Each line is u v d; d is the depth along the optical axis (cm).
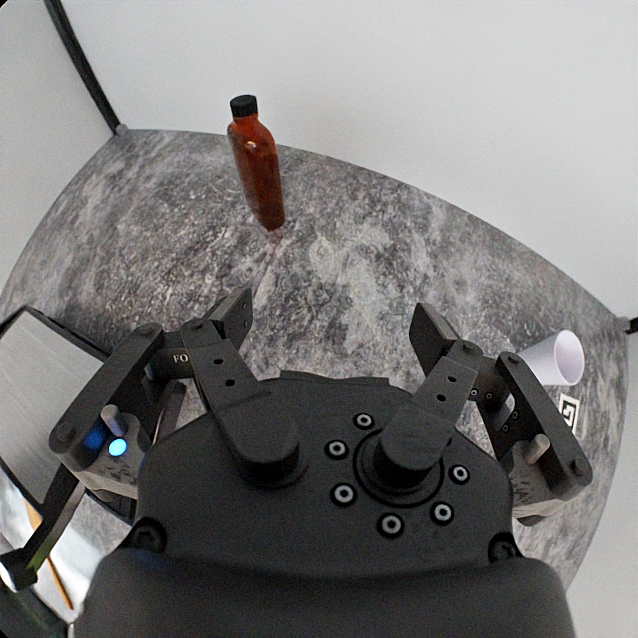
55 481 12.1
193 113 43.6
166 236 39.6
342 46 24.0
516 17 10.5
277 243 39.7
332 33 22.3
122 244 38.9
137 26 20.2
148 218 40.7
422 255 40.5
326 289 37.8
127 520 20.9
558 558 23.5
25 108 19.7
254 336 35.2
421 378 34.5
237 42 25.8
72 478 12.3
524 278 40.8
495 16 11.8
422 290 38.5
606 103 12.1
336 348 35.3
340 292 37.7
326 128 40.2
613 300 37.8
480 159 32.9
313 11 19.3
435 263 40.2
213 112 42.5
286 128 42.8
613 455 29.9
